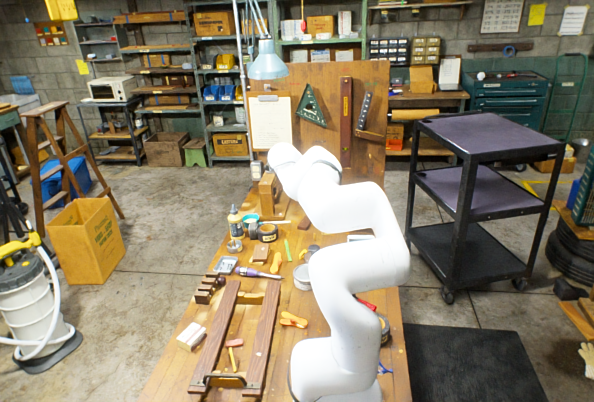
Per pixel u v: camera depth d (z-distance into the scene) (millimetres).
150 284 2930
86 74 5012
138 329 2537
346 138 1987
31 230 2209
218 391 1119
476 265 2615
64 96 5197
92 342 2462
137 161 4980
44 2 4680
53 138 3193
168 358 1230
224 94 4550
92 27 4700
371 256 645
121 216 3820
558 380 2058
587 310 2405
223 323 1279
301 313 1369
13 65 5103
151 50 4381
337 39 3951
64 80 5093
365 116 1950
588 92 4261
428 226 3059
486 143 2215
